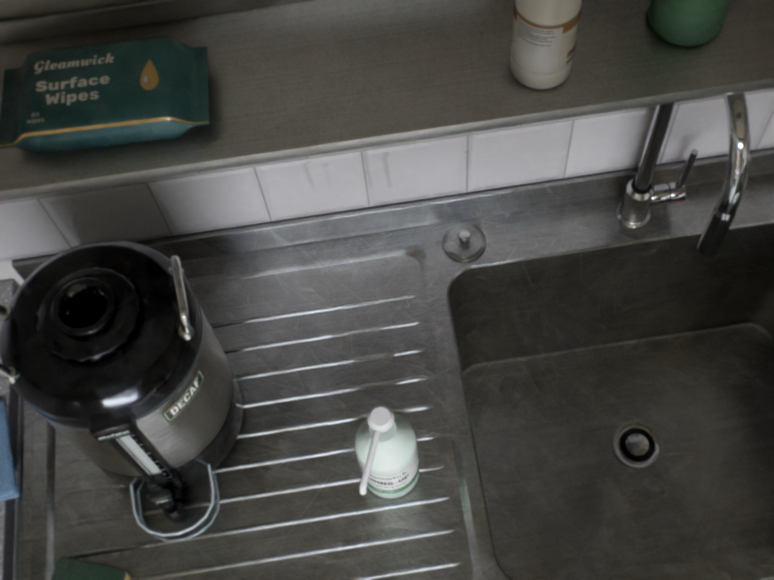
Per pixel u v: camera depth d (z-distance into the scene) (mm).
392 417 1217
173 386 1164
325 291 1552
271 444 1444
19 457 1492
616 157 1515
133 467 1251
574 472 1770
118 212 1449
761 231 1589
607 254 1581
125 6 1094
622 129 1452
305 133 1044
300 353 1507
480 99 1055
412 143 1406
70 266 1197
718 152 1545
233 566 1366
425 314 1527
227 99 1068
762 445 1778
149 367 1135
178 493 1360
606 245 1561
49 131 1004
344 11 1117
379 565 1360
